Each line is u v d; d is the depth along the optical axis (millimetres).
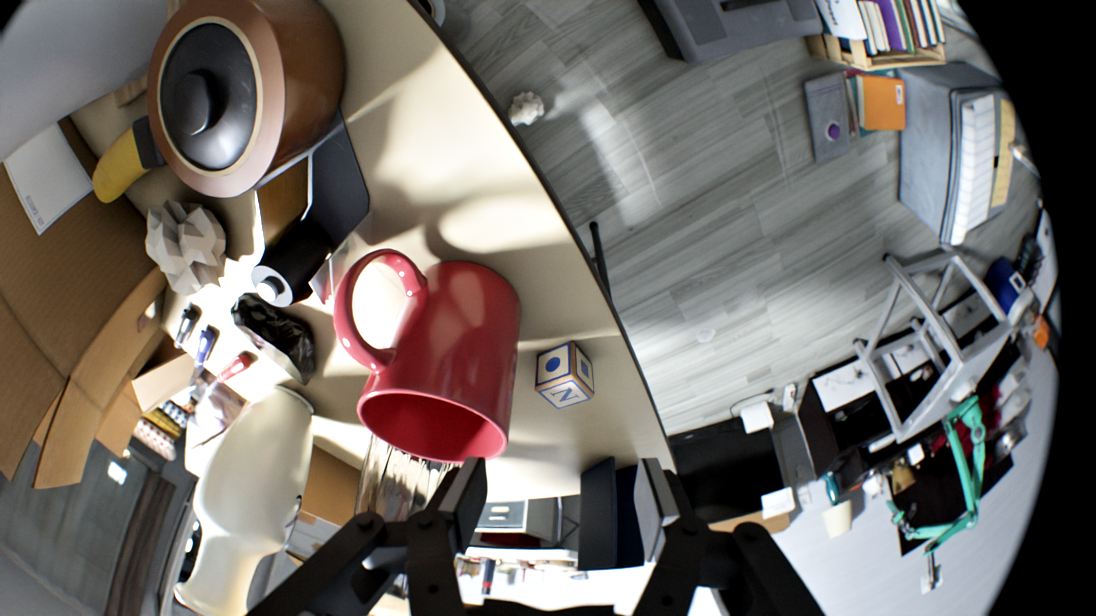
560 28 536
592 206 877
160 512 1467
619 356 247
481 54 610
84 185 124
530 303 221
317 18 88
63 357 106
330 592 61
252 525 244
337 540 78
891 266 615
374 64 119
